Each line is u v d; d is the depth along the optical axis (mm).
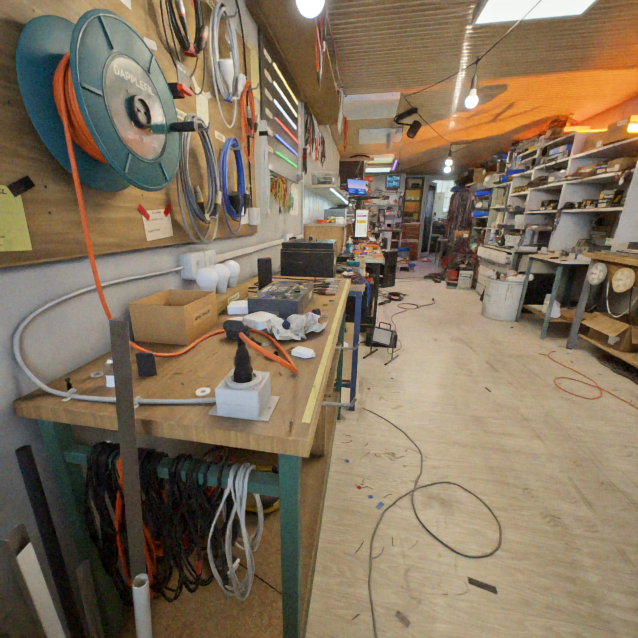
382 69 2578
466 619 940
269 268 1331
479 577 1050
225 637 741
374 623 924
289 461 479
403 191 8373
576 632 911
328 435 1432
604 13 1864
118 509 570
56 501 632
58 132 528
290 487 494
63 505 619
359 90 3010
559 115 3581
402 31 2054
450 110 3549
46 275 583
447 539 1174
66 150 544
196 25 917
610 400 2081
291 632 606
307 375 628
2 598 543
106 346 732
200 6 902
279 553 927
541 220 4079
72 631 560
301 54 1824
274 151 1863
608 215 3352
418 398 2093
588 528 1218
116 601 739
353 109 3361
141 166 595
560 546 1151
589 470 1500
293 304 936
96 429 719
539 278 3842
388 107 3295
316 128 2821
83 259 658
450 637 899
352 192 4155
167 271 926
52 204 567
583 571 1069
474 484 1417
